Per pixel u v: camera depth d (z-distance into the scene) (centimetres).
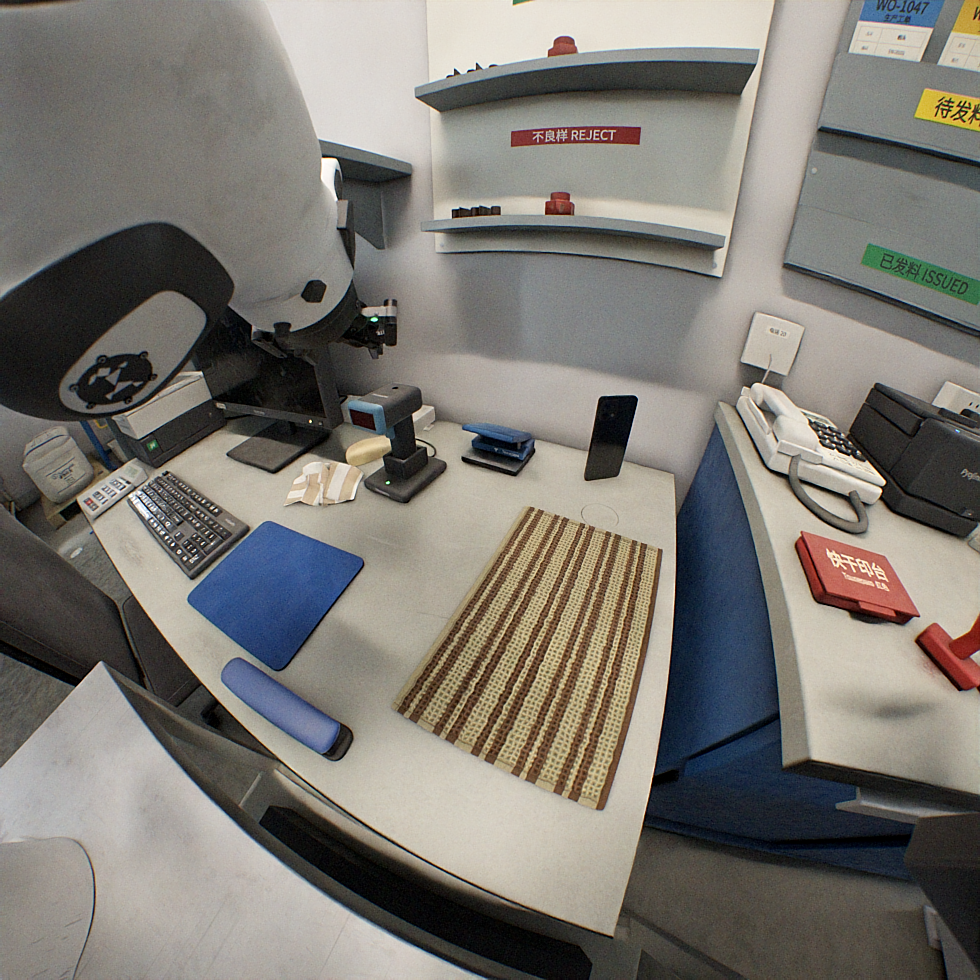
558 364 59.6
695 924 45.0
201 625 35.6
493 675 32.9
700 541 46.8
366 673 33.1
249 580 41.4
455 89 28.7
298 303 15.5
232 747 49.5
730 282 38.0
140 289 6.9
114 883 13.2
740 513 34.2
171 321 8.9
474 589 41.5
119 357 8.1
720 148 26.2
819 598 18.5
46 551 44.2
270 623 36.5
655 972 38.7
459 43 27.0
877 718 11.8
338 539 48.4
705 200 31.5
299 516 52.4
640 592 40.5
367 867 44.0
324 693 30.9
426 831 21.7
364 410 44.4
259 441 71.1
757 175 27.0
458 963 14.1
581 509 53.4
